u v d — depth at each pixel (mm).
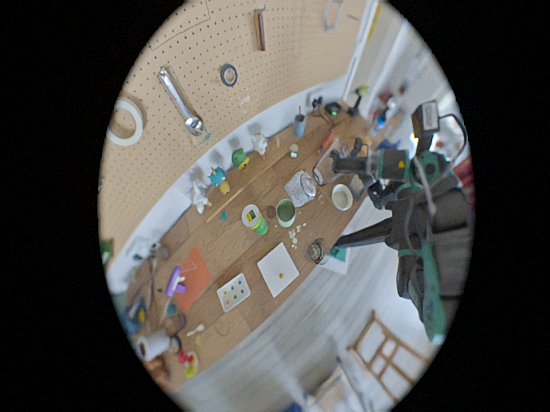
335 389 757
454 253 72
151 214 395
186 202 542
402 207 279
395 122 1547
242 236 521
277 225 538
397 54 971
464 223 71
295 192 561
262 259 486
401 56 1061
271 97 502
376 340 991
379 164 174
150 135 238
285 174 621
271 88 467
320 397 689
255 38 279
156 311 375
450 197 89
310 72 528
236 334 391
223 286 432
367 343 992
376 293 1174
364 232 500
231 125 461
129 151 202
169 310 369
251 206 379
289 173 624
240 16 206
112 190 194
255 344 1028
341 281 1243
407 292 194
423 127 112
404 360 839
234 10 186
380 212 1505
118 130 150
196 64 227
